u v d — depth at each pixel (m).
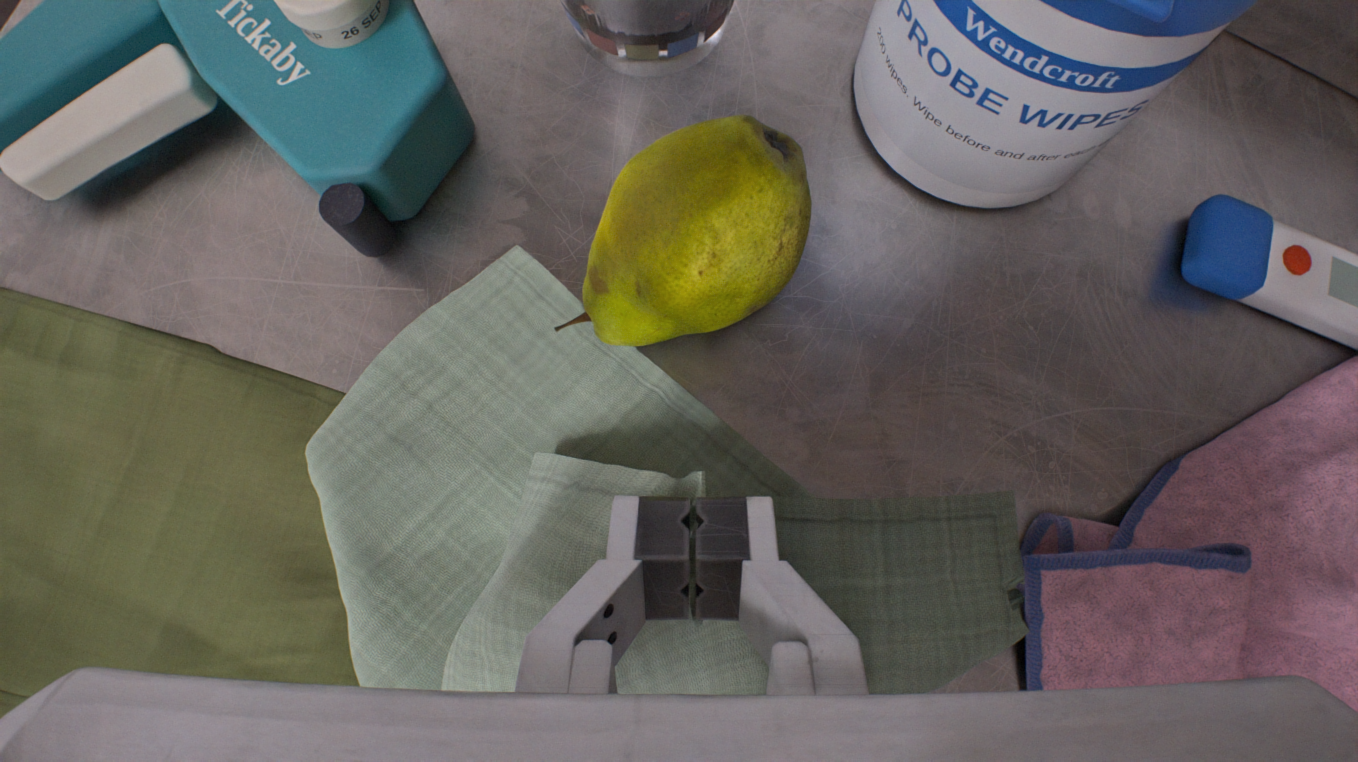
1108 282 0.288
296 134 0.247
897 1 0.233
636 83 0.300
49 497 0.264
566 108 0.297
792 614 0.121
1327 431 0.255
